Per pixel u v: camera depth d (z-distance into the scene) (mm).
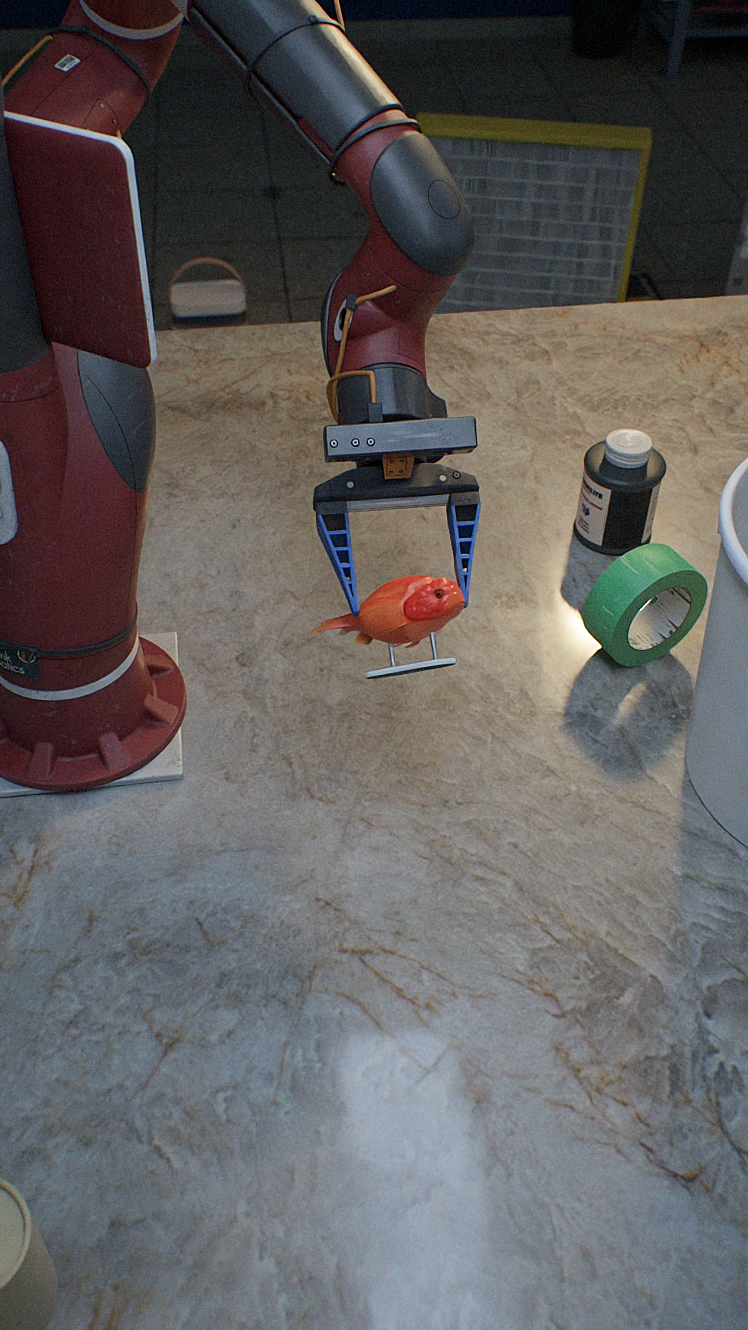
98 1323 792
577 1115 897
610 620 1178
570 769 1140
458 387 1623
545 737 1169
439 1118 895
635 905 1031
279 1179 861
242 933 1007
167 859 1060
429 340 1712
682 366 1669
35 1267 749
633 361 1677
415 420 984
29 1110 895
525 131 3036
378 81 1000
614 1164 871
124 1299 803
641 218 4051
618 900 1035
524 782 1128
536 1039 941
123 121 1168
